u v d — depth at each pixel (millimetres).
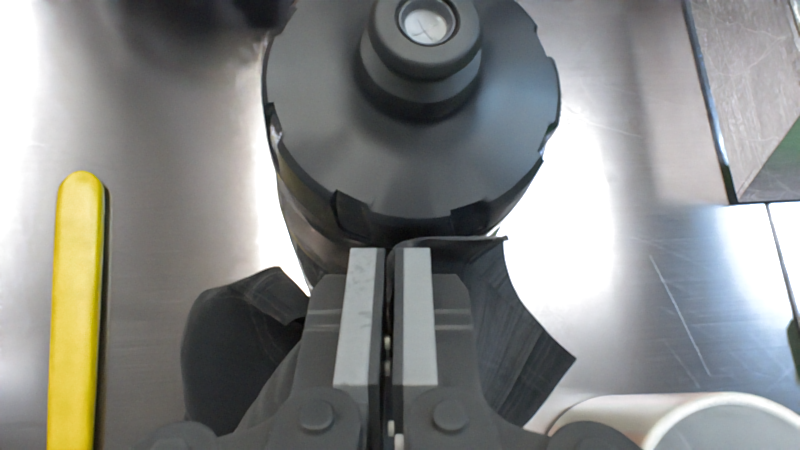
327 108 127
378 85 118
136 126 323
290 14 139
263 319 278
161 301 298
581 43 361
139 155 319
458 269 128
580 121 346
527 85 134
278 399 182
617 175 338
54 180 311
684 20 372
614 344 310
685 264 325
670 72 360
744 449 246
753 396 207
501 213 136
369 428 93
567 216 328
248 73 338
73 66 331
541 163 131
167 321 295
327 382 94
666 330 314
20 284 295
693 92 358
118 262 302
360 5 136
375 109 125
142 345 291
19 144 315
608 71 357
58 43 334
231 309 274
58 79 328
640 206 333
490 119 129
